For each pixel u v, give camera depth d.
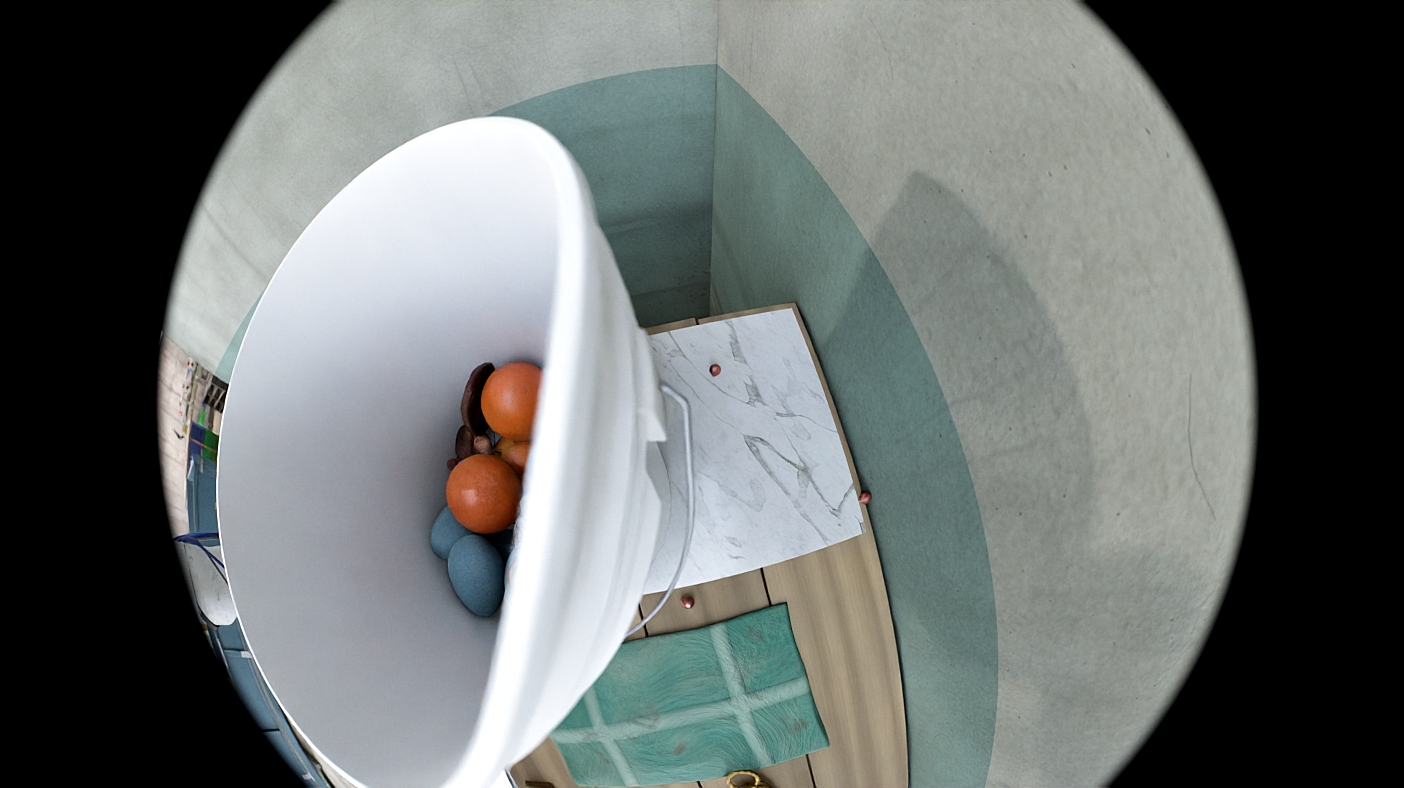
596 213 0.771
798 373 0.442
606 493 0.080
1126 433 0.077
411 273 0.181
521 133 0.084
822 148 0.290
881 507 0.367
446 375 0.285
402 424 0.252
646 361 0.110
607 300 0.098
